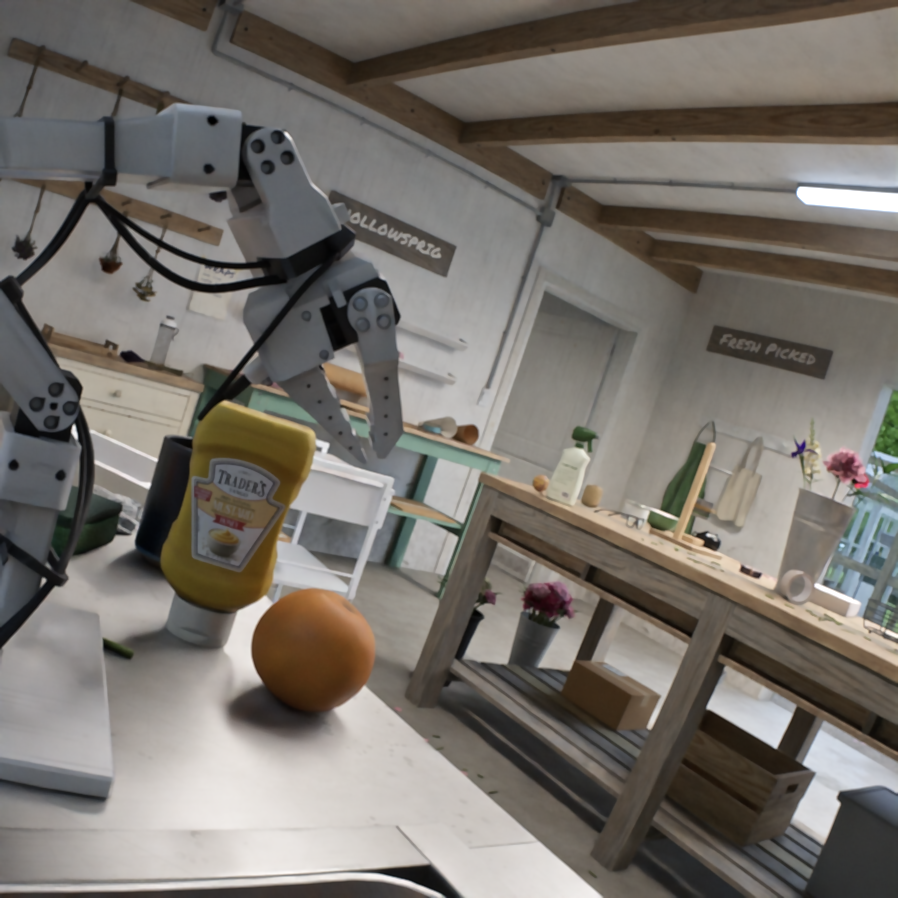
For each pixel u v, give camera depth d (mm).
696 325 5892
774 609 2021
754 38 2465
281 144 343
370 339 389
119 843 300
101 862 285
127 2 3586
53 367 340
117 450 2286
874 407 4643
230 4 3709
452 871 352
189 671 482
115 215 374
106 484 1923
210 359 4449
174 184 342
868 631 2183
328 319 397
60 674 399
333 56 4097
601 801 2801
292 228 357
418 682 3171
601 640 3543
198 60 3844
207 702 450
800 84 2631
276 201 351
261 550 513
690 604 2250
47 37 3492
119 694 425
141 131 323
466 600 3081
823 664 1886
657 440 6087
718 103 3079
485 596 3403
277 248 362
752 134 2962
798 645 1953
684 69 2909
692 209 4588
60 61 3544
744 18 2164
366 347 391
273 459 497
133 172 328
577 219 5178
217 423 495
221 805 354
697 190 4232
